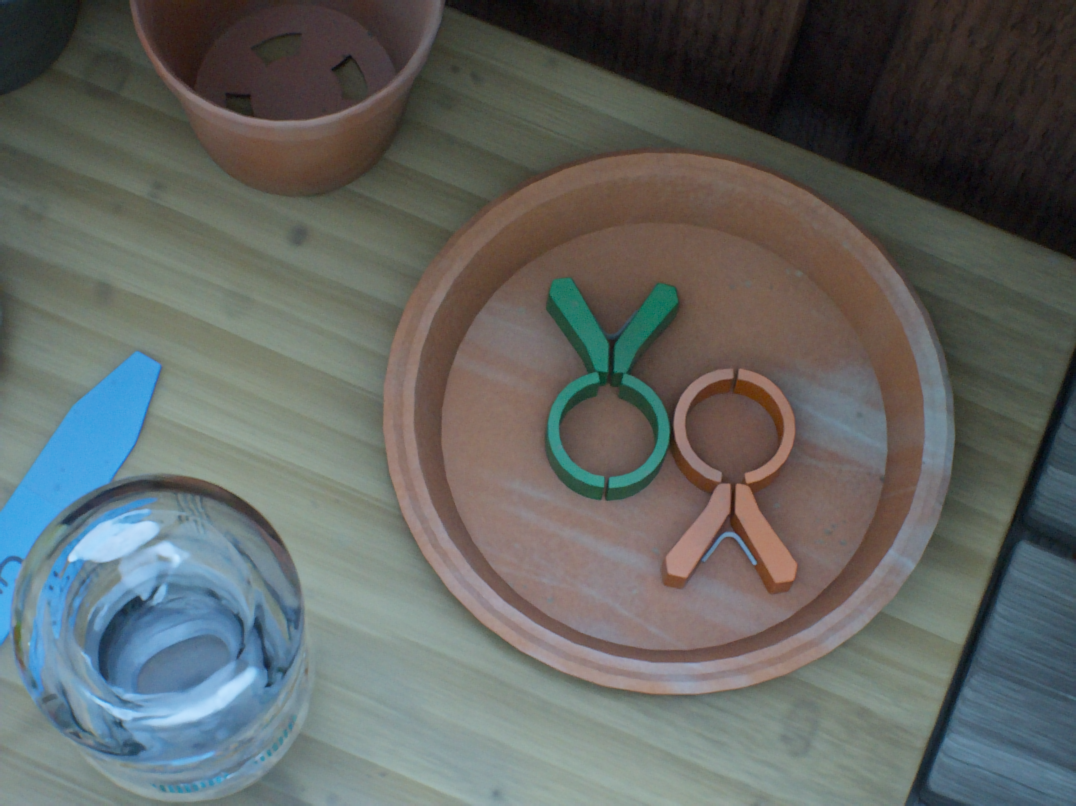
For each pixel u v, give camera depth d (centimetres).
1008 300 77.9
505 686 73.7
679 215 77.4
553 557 74.4
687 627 74.0
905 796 73.5
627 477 73.9
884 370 76.1
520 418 75.6
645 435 75.6
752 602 74.3
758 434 75.8
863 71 82.5
